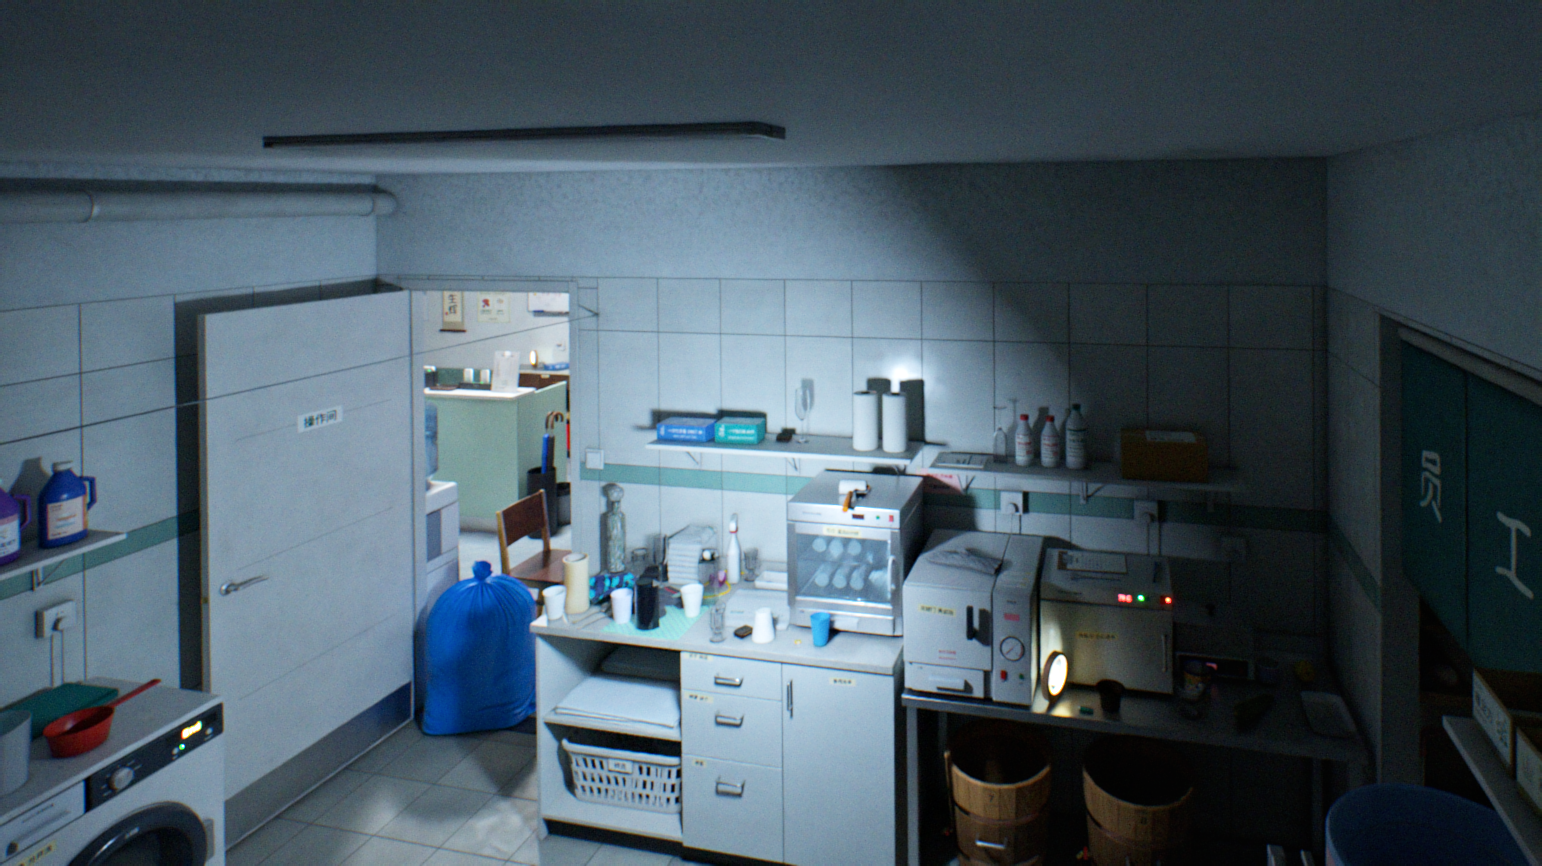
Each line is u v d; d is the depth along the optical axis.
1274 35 0.833
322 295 3.792
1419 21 0.774
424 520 4.160
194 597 3.258
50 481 2.718
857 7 0.700
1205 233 3.235
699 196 3.698
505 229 3.914
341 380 3.673
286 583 3.433
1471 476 1.995
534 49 0.875
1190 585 3.255
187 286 3.244
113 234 3.006
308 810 3.424
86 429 2.920
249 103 1.300
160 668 3.141
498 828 3.316
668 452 3.737
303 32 0.781
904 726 3.056
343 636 3.674
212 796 2.733
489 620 3.951
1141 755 3.169
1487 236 1.786
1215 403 3.229
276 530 3.395
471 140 1.792
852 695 2.950
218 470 3.185
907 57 0.941
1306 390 3.157
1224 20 0.762
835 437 3.548
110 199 2.892
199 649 3.275
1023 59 0.960
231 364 3.232
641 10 0.705
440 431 6.422
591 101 1.310
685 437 3.509
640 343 3.763
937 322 3.465
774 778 3.017
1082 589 2.934
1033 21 0.760
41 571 2.789
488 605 3.981
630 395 3.776
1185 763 3.035
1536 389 1.671
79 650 2.896
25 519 2.659
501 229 3.919
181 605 3.213
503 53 0.896
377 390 3.844
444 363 8.824
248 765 3.284
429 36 0.804
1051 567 3.076
